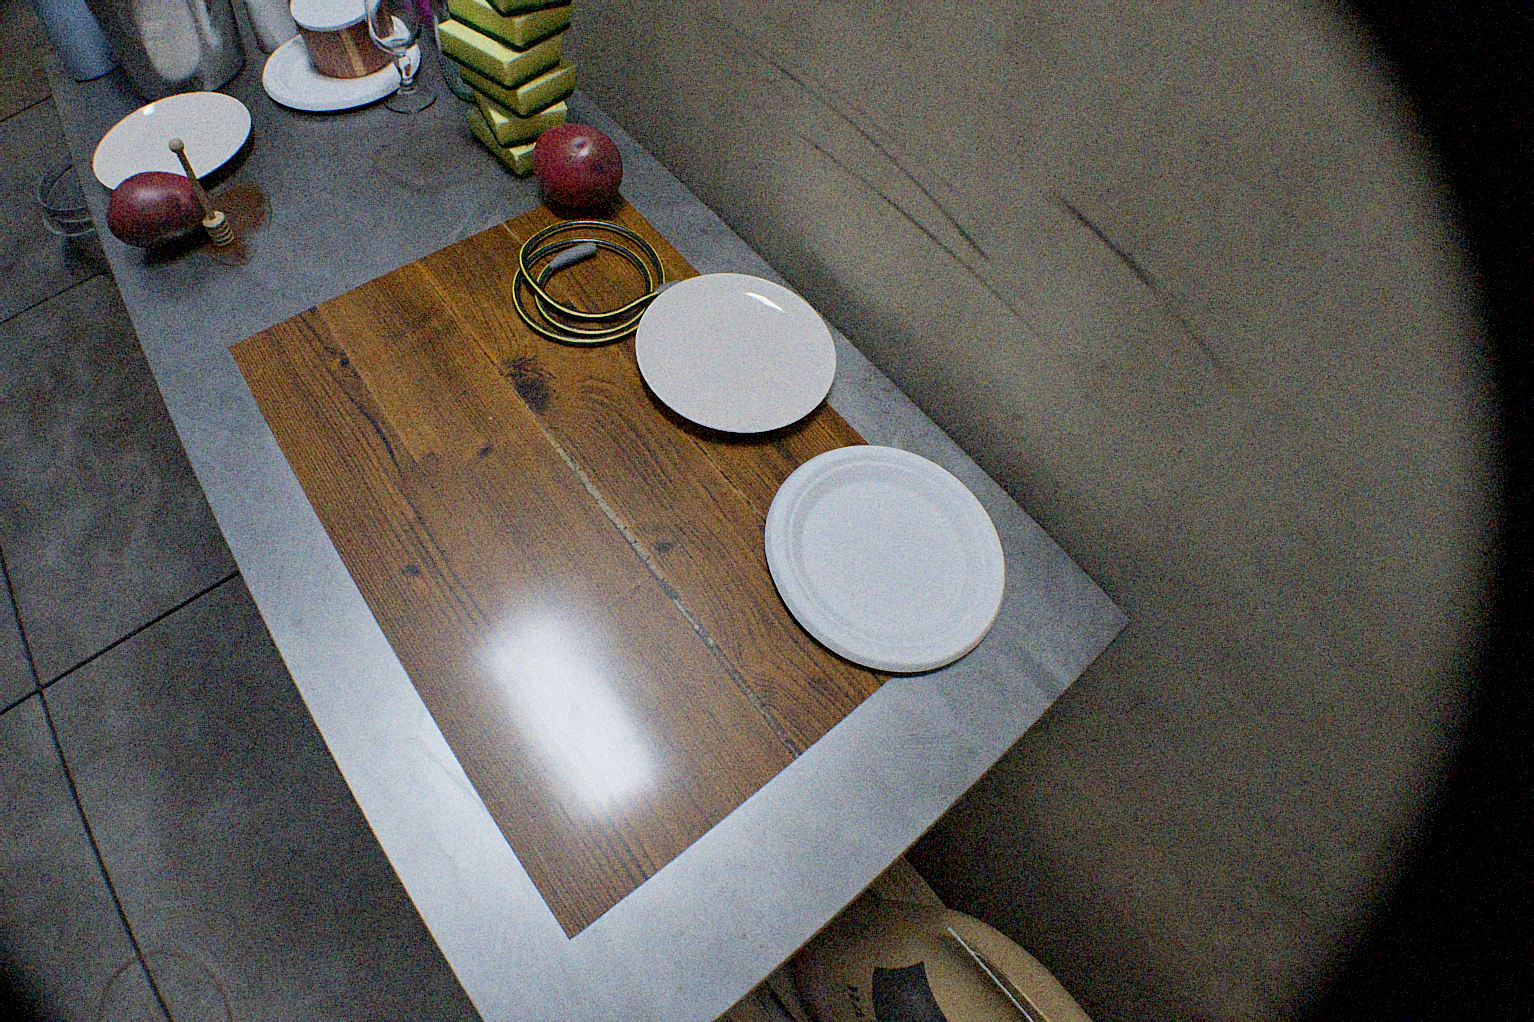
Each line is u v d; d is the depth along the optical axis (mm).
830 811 445
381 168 700
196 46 693
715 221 694
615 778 443
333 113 740
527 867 415
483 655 474
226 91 753
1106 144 380
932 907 777
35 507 1385
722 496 545
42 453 1446
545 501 532
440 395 571
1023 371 512
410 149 717
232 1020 1000
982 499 563
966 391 568
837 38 491
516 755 445
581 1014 381
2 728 1169
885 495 555
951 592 519
